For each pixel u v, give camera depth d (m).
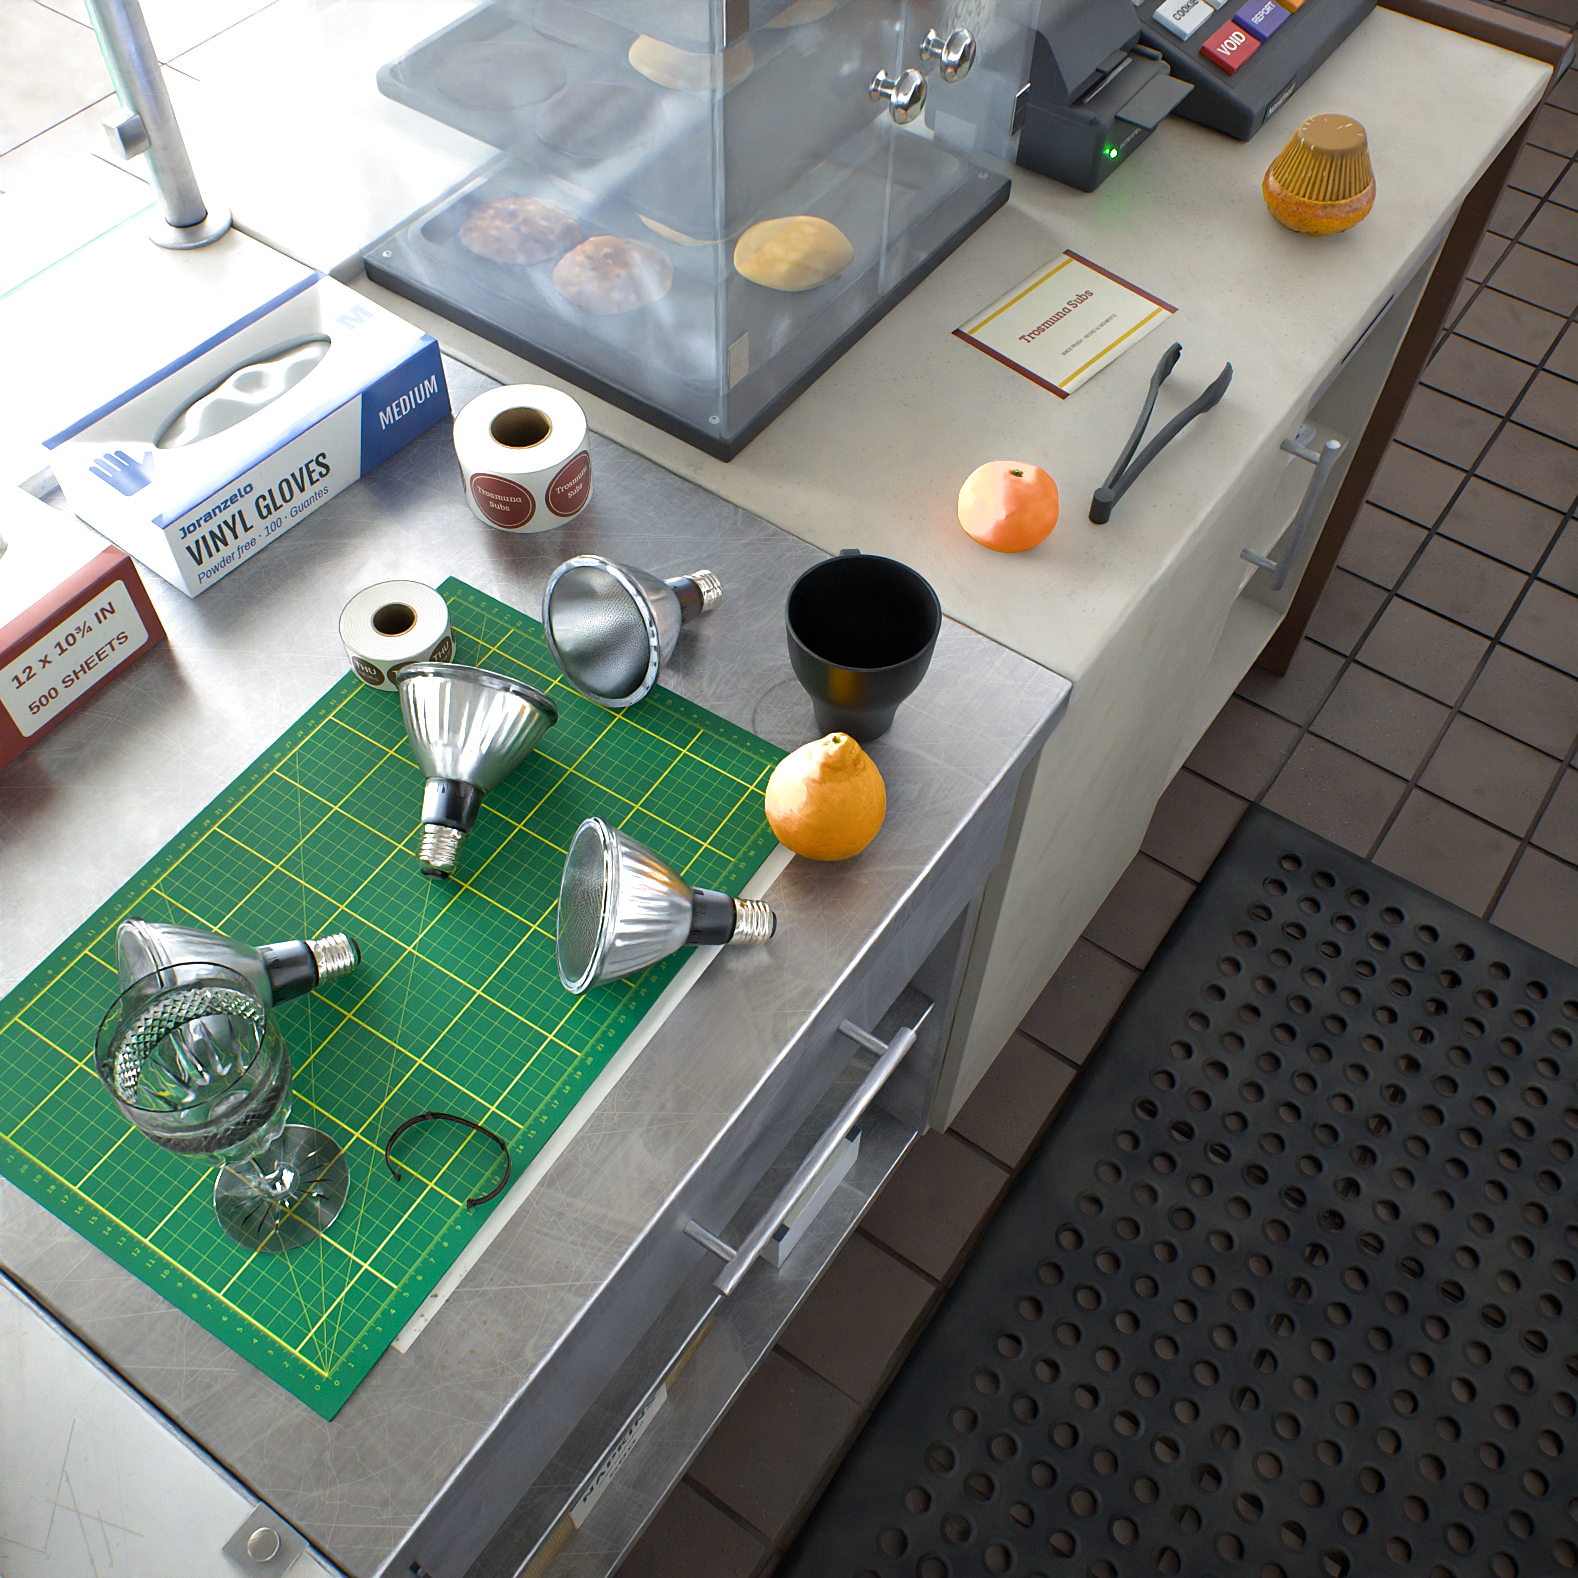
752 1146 0.940
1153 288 1.240
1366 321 1.261
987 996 1.421
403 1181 0.797
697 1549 1.522
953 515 1.088
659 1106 0.827
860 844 0.888
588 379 1.138
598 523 1.075
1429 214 1.306
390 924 0.884
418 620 0.976
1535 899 1.980
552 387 1.156
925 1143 1.771
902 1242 1.703
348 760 0.950
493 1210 0.790
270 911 0.887
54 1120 0.811
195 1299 0.760
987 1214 1.728
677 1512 1.541
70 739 0.958
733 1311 1.497
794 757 0.886
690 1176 0.807
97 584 0.935
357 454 1.080
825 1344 1.638
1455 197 1.331
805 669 0.902
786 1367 1.624
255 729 0.966
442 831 0.885
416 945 0.876
